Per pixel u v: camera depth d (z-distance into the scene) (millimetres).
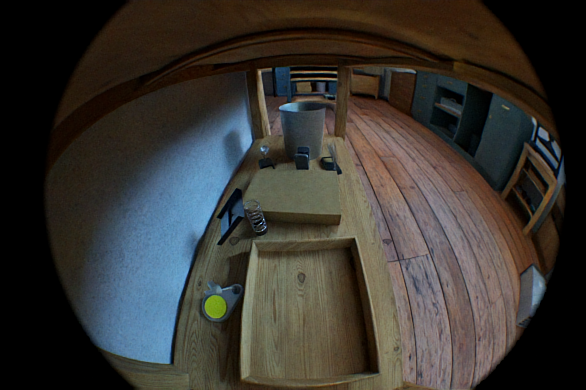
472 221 612
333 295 312
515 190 529
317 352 213
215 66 373
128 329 83
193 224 421
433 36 63
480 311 242
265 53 299
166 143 300
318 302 301
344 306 290
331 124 1663
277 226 471
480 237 520
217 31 87
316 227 466
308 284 335
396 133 1536
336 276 347
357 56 351
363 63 401
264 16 78
